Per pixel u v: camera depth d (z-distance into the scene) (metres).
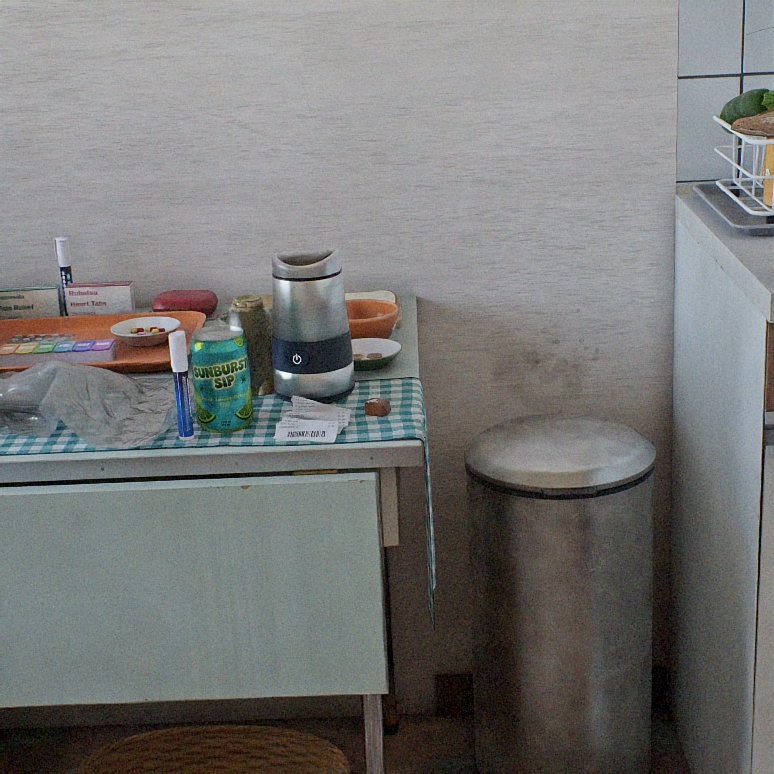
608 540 2.015
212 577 1.632
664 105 2.142
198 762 2.152
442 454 2.320
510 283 2.230
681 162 2.169
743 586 1.822
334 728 2.436
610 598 2.045
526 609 2.053
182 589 1.637
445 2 2.099
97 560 1.627
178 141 2.166
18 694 1.682
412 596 2.399
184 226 2.206
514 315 2.246
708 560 2.044
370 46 2.119
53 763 2.375
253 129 2.159
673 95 2.138
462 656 2.434
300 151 2.169
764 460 1.699
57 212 2.201
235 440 1.651
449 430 2.307
